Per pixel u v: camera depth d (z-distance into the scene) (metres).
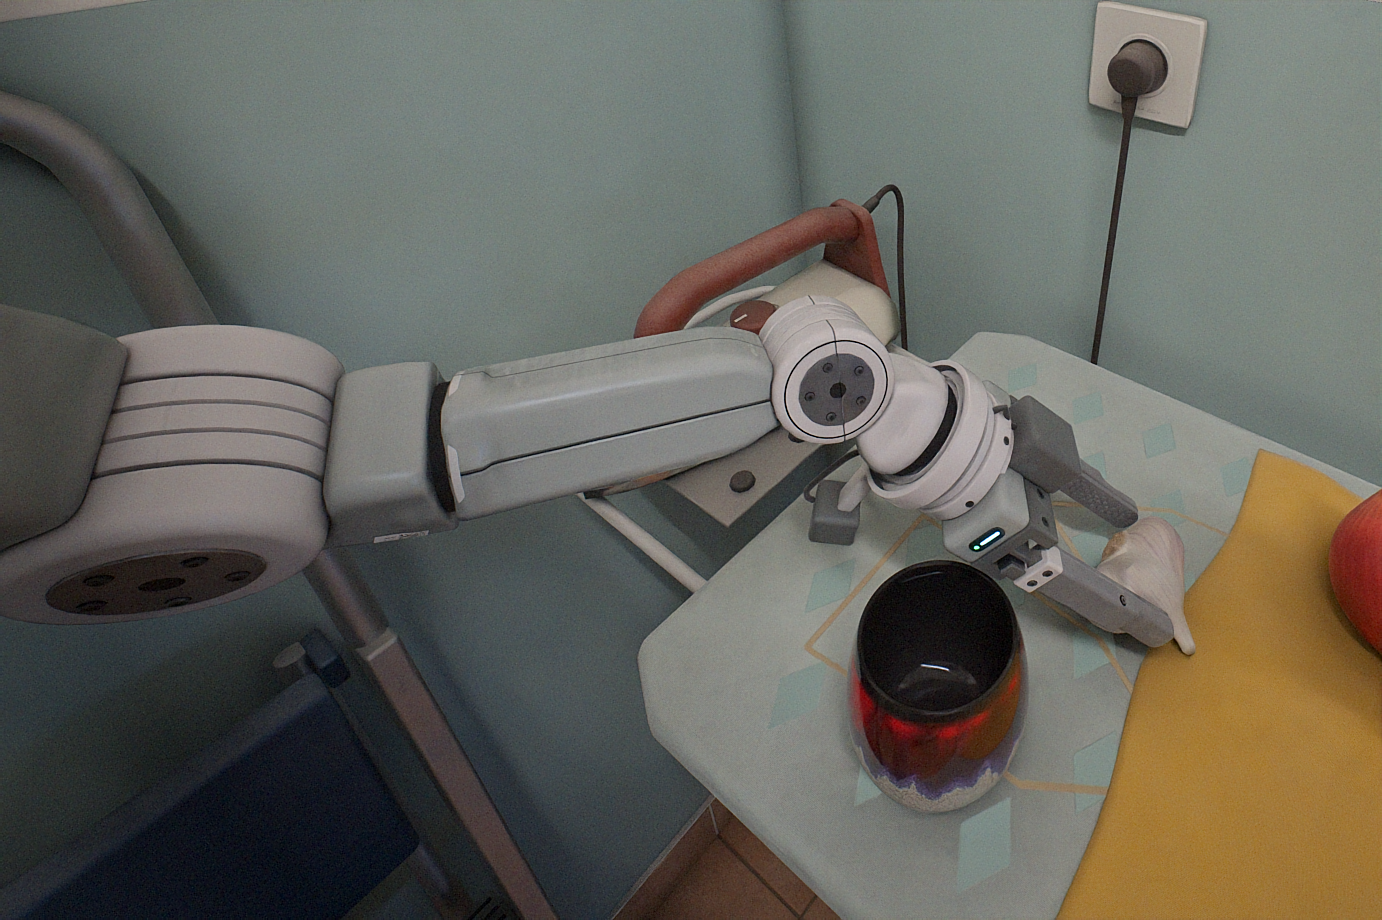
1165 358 0.669
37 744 0.449
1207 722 0.405
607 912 0.928
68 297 0.409
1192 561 0.488
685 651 0.430
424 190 0.540
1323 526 0.513
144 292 0.406
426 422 0.268
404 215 0.533
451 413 0.269
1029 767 0.384
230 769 0.433
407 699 0.524
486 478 0.272
